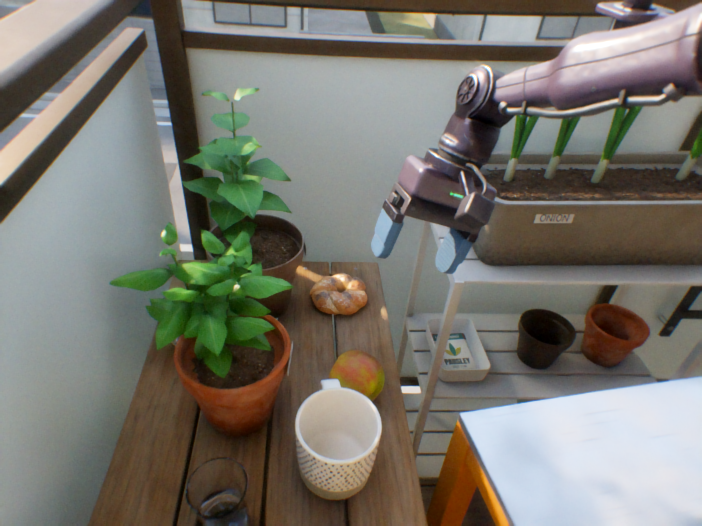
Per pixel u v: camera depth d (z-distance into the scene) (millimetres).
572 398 714
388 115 934
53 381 539
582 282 844
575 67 395
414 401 1384
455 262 577
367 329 782
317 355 734
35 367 503
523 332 1054
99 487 670
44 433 525
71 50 510
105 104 672
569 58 401
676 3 824
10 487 471
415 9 799
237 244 496
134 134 783
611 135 823
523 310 1275
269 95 899
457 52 863
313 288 818
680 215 811
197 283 505
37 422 510
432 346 1086
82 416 610
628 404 713
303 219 1066
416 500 576
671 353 1406
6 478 464
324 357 732
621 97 367
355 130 948
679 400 725
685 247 861
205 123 924
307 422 586
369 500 573
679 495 616
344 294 801
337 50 849
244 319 530
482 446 645
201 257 1093
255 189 609
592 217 800
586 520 584
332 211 1057
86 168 612
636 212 800
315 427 606
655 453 657
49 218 526
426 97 917
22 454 487
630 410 706
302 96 903
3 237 449
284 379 697
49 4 567
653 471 637
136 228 791
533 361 1079
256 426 622
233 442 618
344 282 828
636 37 360
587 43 391
